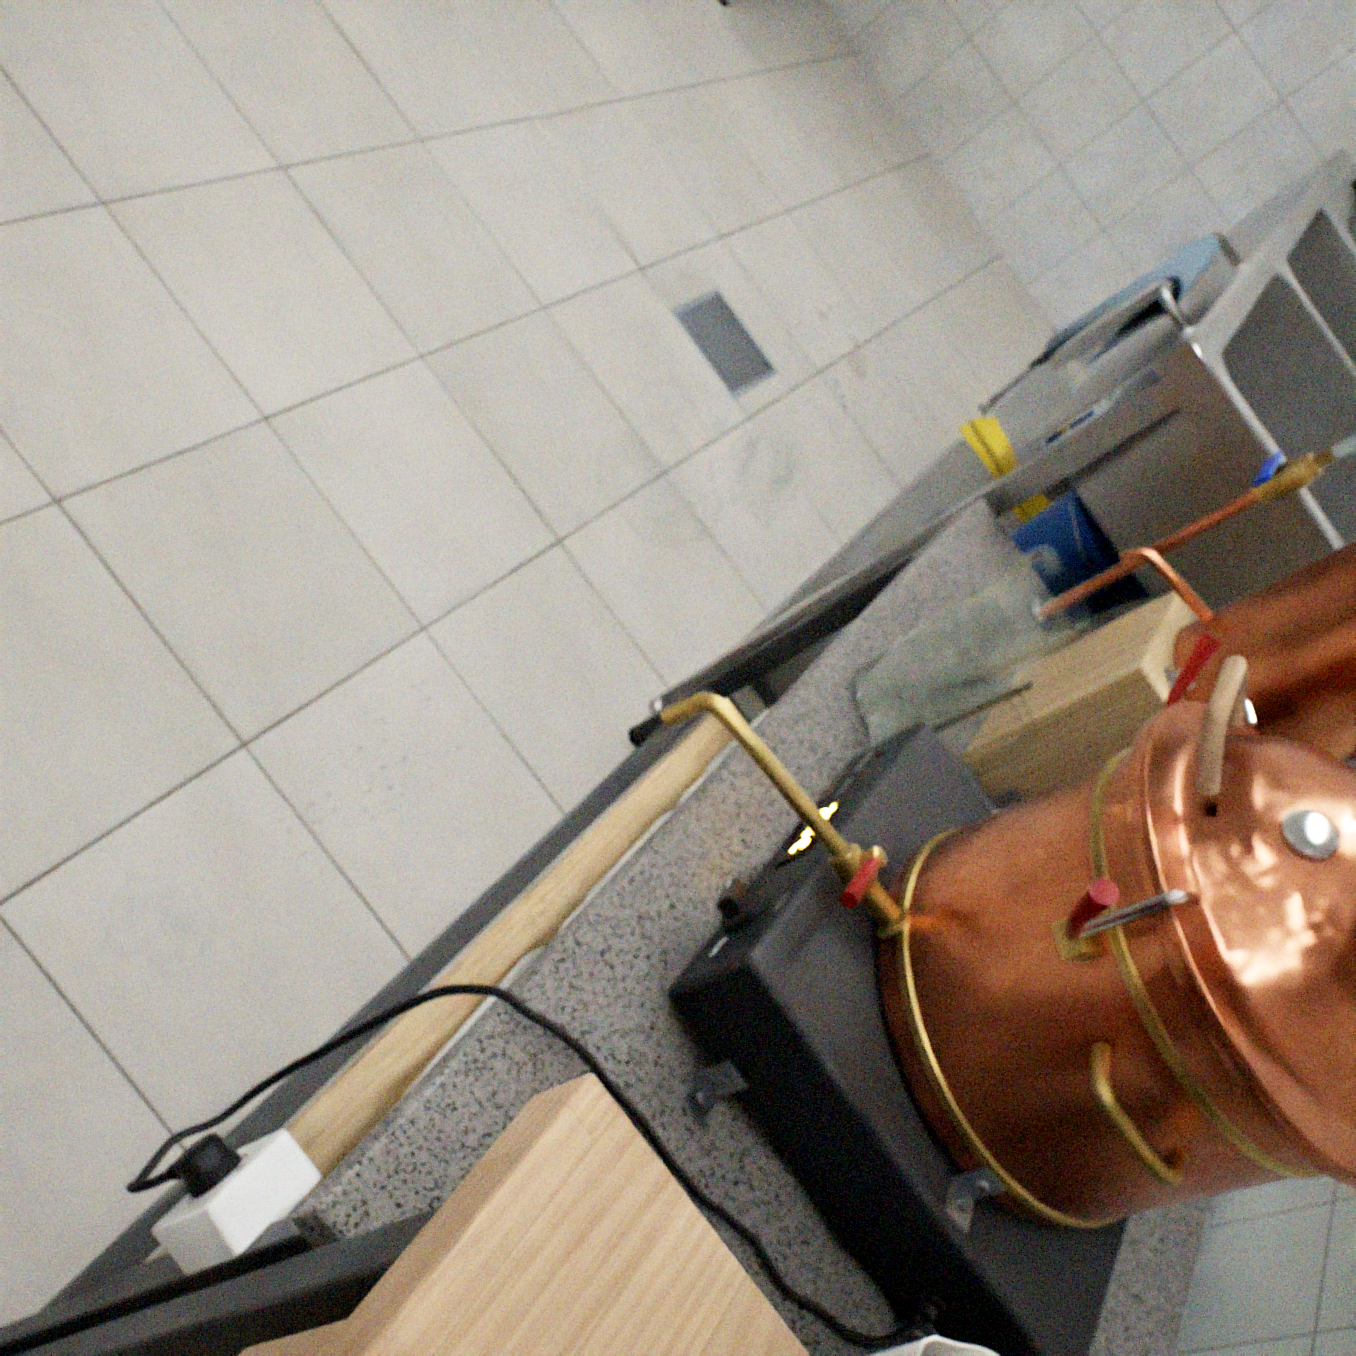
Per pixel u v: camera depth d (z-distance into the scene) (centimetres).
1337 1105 81.3
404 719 175.6
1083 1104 86.6
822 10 383.2
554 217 248.9
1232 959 80.7
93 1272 108.2
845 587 183.5
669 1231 55.3
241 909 149.3
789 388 278.1
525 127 255.8
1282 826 82.3
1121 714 127.3
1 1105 125.3
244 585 168.3
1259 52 344.1
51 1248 122.9
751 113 323.3
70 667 148.5
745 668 187.4
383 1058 131.5
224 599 165.5
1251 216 274.0
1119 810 88.0
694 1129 93.6
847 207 335.9
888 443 295.9
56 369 164.1
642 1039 94.1
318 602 174.7
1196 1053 81.5
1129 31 355.2
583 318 241.0
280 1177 85.6
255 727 160.5
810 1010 91.8
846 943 97.3
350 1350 46.3
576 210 254.8
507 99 255.9
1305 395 200.8
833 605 177.4
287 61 218.2
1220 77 350.1
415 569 188.3
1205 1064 81.5
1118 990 83.9
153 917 142.4
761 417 266.0
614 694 203.7
